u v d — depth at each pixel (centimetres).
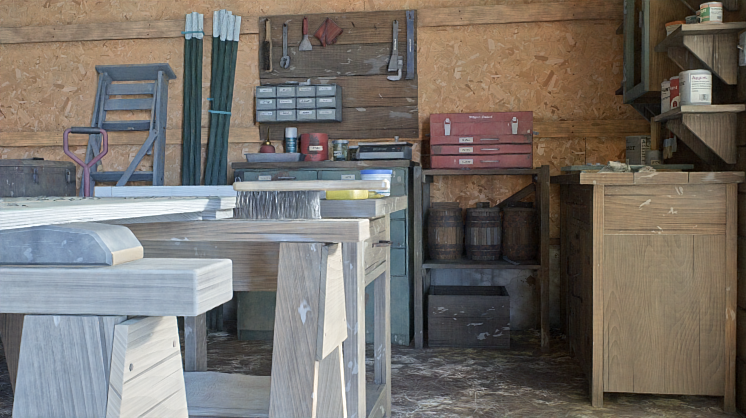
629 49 338.3
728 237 254.4
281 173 372.3
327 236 131.6
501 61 402.6
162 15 432.8
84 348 58.8
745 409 251.0
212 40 428.5
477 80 405.1
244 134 423.4
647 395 276.3
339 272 139.5
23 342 59.6
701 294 256.5
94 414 57.6
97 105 421.9
